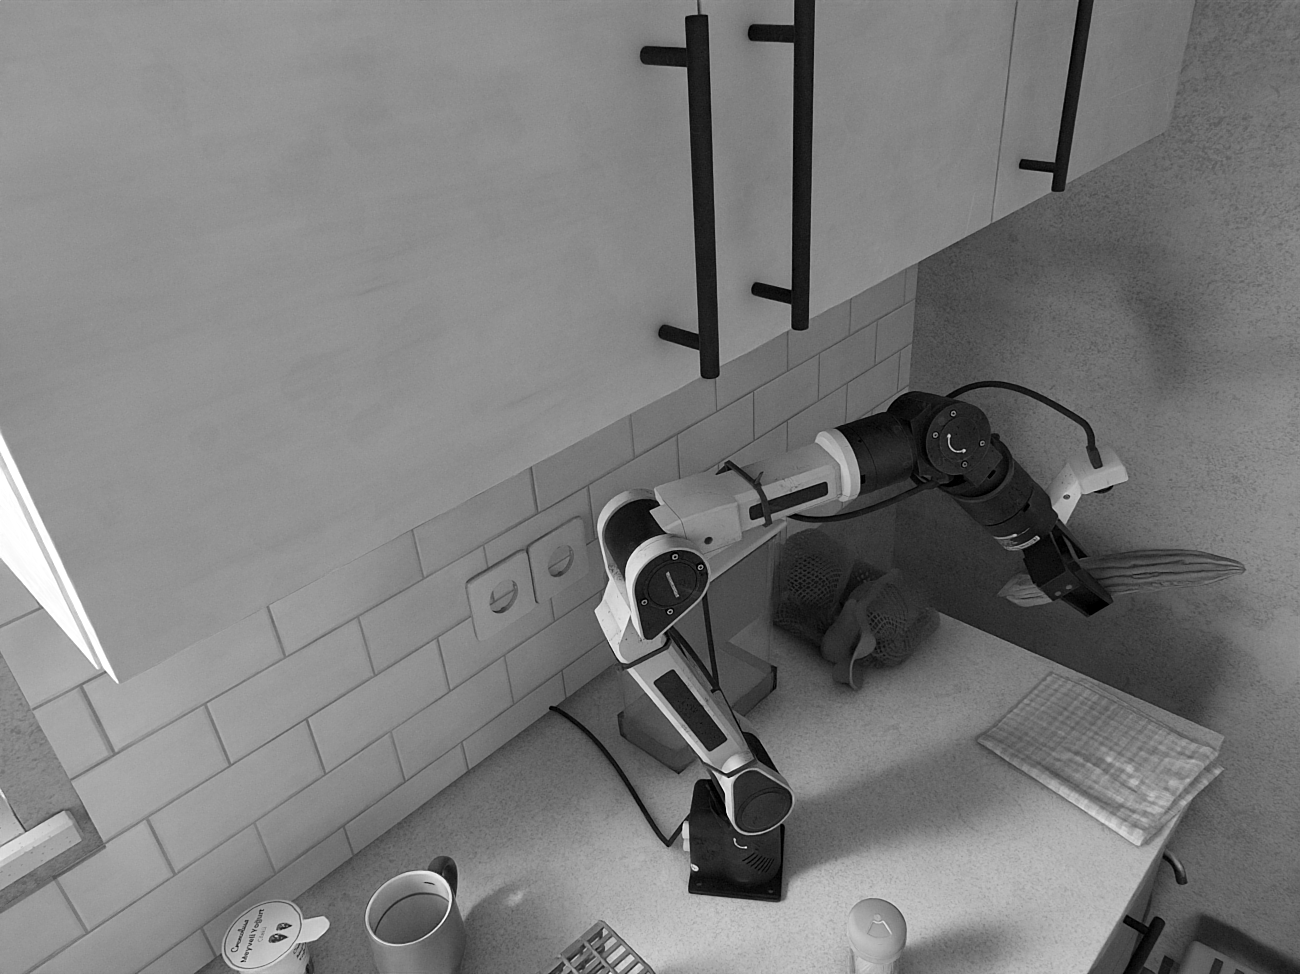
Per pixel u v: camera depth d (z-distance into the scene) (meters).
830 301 0.735
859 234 0.735
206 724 0.827
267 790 0.897
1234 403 1.252
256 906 0.875
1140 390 1.330
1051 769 1.031
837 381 1.419
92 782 0.768
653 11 0.517
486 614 1.026
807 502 0.742
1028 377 1.438
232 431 0.419
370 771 0.984
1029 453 1.490
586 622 1.166
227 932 0.854
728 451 1.271
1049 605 1.582
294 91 0.392
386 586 0.923
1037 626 1.616
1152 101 1.096
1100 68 0.963
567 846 0.995
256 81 0.380
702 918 0.915
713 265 0.552
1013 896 0.913
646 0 0.511
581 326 0.552
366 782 0.985
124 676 0.418
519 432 0.543
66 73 0.333
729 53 0.569
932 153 0.776
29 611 0.692
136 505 0.398
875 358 1.481
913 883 0.932
